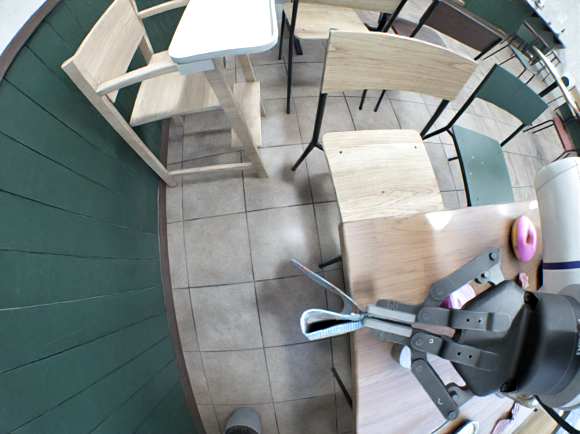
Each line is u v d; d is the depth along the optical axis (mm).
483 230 302
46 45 208
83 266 451
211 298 1006
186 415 780
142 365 614
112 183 620
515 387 62
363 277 290
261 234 1051
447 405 88
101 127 536
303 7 752
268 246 1043
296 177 1092
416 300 285
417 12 1442
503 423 226
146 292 771
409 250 296
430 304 123
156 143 972
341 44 325
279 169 1096
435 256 295
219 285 1016
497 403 246
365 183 617
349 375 958
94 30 260
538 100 348
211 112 1143
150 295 797
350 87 446
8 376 129
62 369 280
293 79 1185
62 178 384
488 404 248
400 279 290
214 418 908
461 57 315
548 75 1473
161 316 848
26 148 250
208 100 549
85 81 299
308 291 1017
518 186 1138
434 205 613
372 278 290
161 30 866
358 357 274
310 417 920
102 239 551
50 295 314
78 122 421
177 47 347
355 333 280
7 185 207
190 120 1135
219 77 416
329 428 907
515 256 297
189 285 1012
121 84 354
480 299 102
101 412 338
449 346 100
